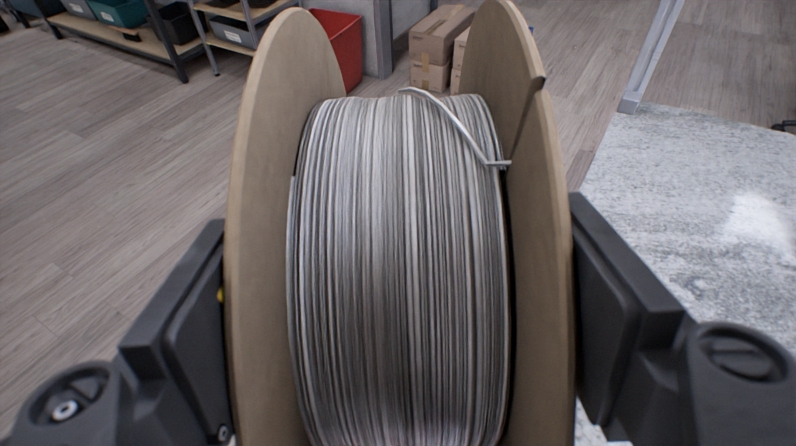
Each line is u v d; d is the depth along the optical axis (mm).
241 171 82
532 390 94
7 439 57
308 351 108
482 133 120
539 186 84
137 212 1937
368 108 136
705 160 827
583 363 76
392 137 120
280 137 106
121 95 2698
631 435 65
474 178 112
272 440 93
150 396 61
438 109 134
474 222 107
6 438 57
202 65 2941
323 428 119
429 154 118
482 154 111
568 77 2605
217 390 75
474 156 115
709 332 57
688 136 882
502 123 116
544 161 81
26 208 1990
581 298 75
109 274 1693
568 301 74
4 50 3271
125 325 1527
